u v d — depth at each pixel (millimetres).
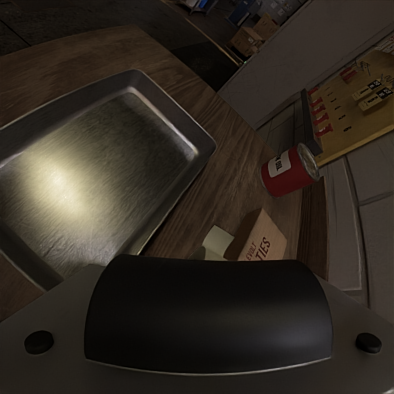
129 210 222
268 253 286
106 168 222
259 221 300
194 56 2299
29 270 119
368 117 450
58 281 145
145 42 370
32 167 166
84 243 177
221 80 2439
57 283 143
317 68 934
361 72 619
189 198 286
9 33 889
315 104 738
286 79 1071
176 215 263
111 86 246
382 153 368
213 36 3144
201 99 401
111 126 245
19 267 109
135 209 227
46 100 199
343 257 316
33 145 172
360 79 597
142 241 189
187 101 370
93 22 1455
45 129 183
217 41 3130
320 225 399
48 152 182
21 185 154
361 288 249
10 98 168
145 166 256
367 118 452
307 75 993
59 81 218
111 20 1626
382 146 378
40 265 141
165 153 285
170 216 257
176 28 2402
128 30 352
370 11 589
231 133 417
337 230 368
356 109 521
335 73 896
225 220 312
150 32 1955
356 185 392
